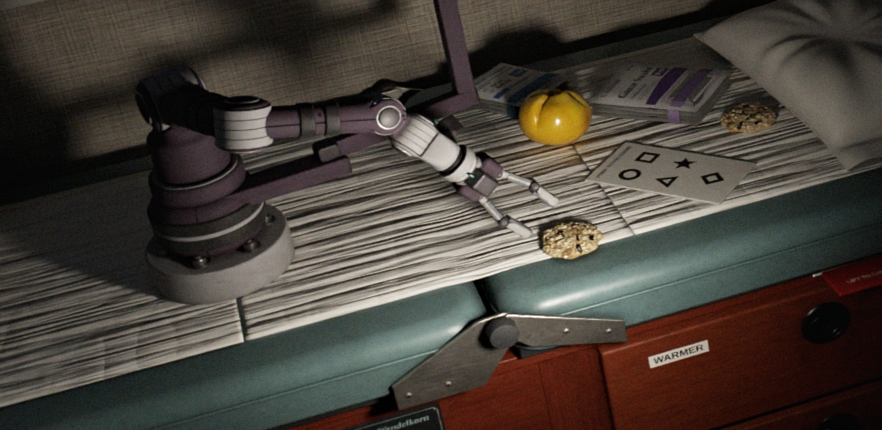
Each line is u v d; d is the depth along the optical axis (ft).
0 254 6.391
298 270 5.997
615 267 5.770
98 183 6.890
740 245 5.850
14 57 6.986
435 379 5.592
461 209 6.291
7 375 5.558
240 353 5.533
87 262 6.248
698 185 6.214
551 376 5.945
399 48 7.573
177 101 5.472
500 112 7.034
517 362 5.844
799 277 6.056
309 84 7.497
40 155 7.206
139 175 6.915
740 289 5.902
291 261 6.048
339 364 5.476
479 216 6.216
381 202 6.418
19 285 6.142
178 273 5.805
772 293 6.104
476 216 6.219
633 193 6.238
